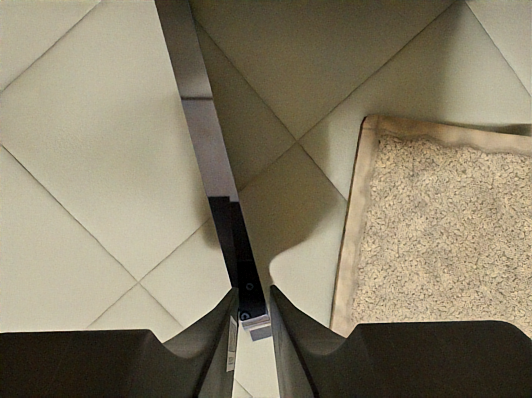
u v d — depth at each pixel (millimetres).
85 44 147
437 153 161
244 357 171
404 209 162
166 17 122
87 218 157
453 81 161
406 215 163
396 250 164
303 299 169
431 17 157
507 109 165
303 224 165
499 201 160
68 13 145
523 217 157
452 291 164
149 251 161
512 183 159
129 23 148
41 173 153
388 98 160
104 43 148
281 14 152
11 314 159
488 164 161
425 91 161
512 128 166
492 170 161
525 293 155
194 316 166
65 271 159
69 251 158
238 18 151
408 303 167
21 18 144
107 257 160
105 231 158
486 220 160
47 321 161
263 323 141
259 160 159
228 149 157
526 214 157
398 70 159
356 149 161
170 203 159
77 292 160
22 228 155
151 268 162
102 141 153
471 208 162
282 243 165
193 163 157
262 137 158
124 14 147
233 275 136
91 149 153
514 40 161
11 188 153
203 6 149
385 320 167
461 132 160
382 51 157
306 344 70
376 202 161
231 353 105
